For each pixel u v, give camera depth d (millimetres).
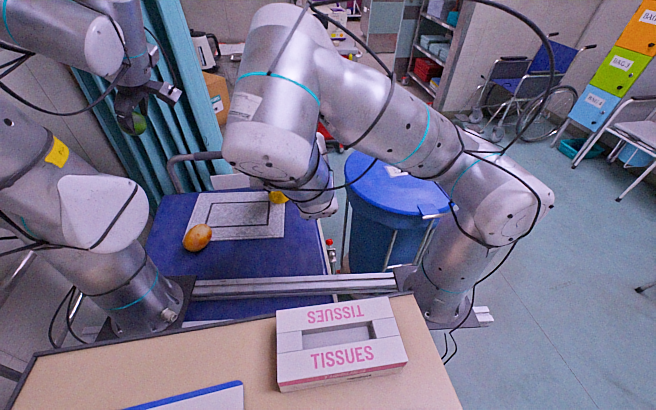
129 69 586
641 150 2254
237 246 903
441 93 3137
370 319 499
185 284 749
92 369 481
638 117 2477
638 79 2191
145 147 1042
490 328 1545
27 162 310
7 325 634
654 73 2180
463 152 425
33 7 424
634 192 2456
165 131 1070
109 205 403
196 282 761
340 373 440
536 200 417
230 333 532
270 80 284
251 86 286
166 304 662
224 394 458
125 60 567
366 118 340
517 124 2818
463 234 508
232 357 502
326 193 597
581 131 3064
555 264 1871
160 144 1134
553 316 1607
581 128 3061
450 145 419
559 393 1331
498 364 1414
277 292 762
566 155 2849
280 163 288
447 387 479
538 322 1578
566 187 2476
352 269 1466
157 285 627
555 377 1379
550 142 3037
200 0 2175
